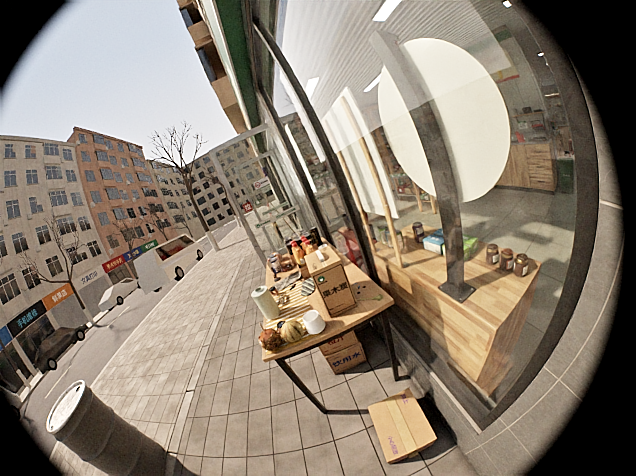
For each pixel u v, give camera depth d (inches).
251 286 135.01
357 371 44.62
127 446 17.45
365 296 31.71
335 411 35.54
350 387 40.71
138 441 22.36
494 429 6.03
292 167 74.51
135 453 17.55
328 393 41.58
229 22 26.98
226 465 25.01
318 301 36.71
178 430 36.94
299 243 57.96
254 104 84.75
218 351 77.02
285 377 52.37
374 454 21.02
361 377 42.20
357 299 32.00
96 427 13.79
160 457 23.44
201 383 59.13
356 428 28.97
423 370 26.01
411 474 12.78
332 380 45.22
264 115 77.01
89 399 18.53
